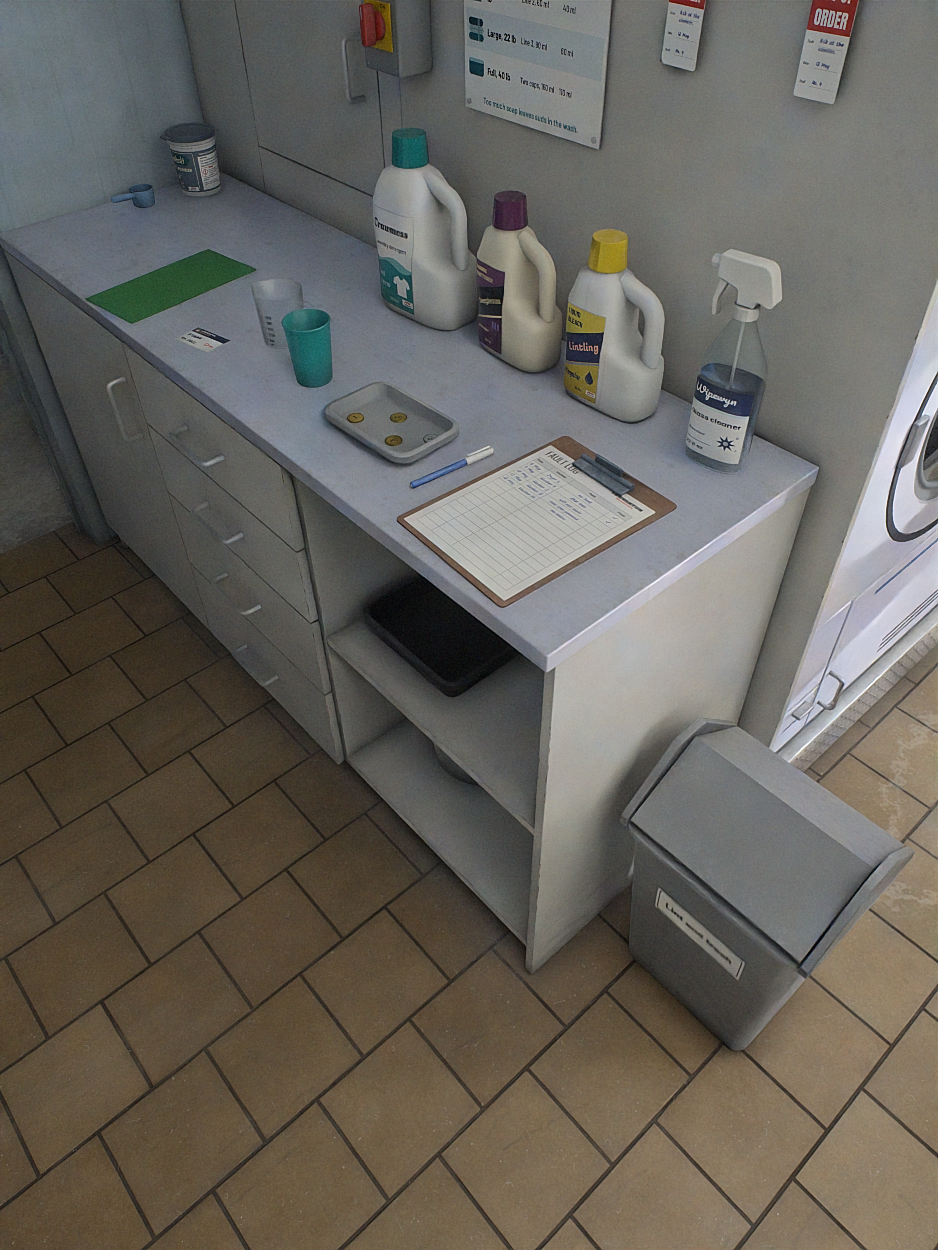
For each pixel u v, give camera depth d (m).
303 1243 1.402
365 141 1.754
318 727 1.912
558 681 1.116
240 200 2.090
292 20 1.746
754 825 1.320
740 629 1.464
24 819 1.957
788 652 1.548
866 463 1.257
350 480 1.306
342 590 1.628
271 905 1.805
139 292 1.748
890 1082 1.555
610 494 1.267
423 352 1.570
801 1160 1.472
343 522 1.537
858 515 1.389
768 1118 1.517
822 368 1.238
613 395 1.379
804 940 1.242
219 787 2.009
